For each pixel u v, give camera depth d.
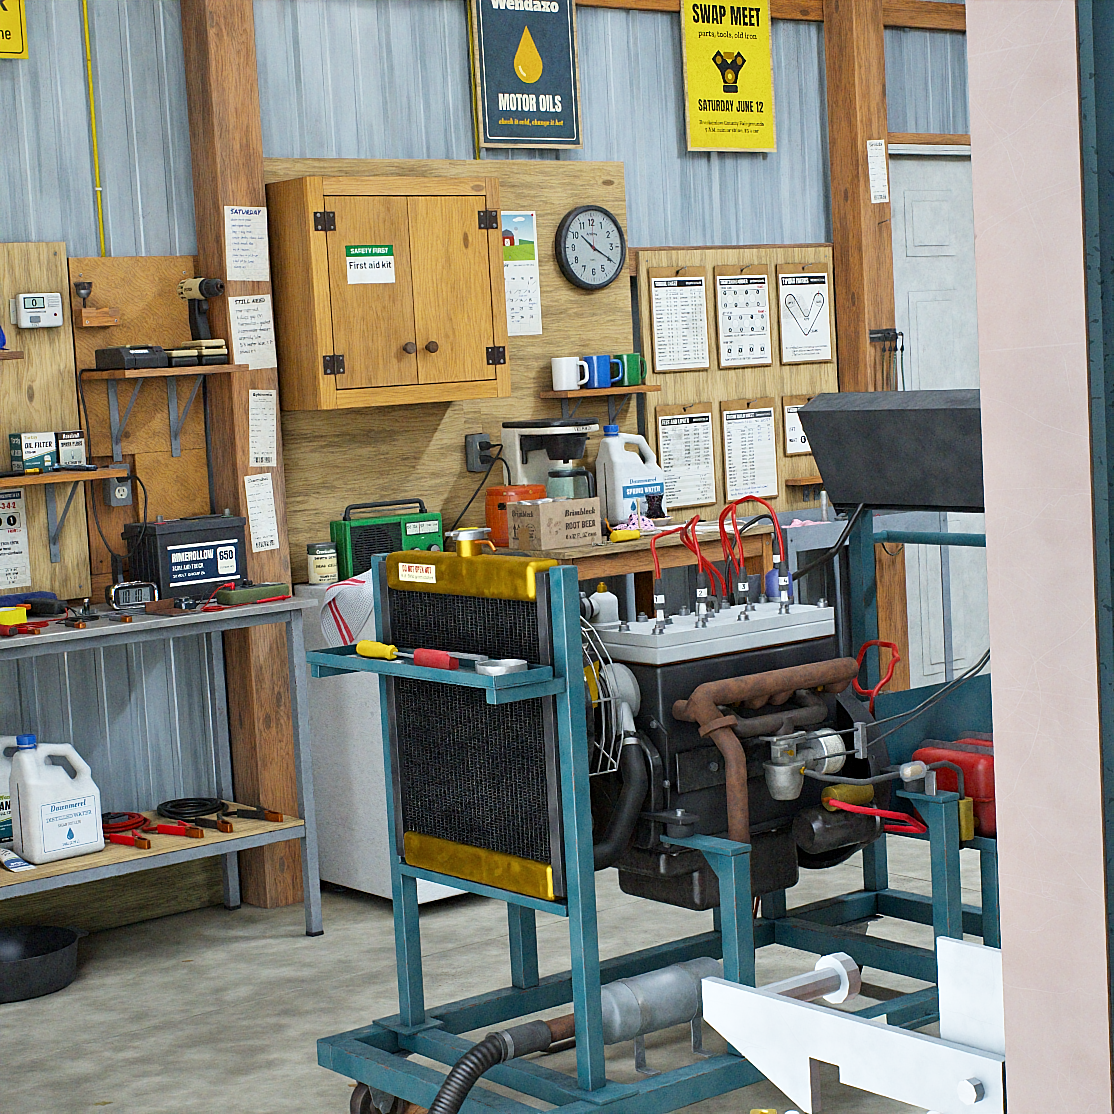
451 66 6.393
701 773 4.045
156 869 5.857
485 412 6.452
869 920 4.894
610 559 6.005
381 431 6.230
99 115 5.722
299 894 5.971
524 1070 3.846
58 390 5.614
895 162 7.482
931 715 4.556
